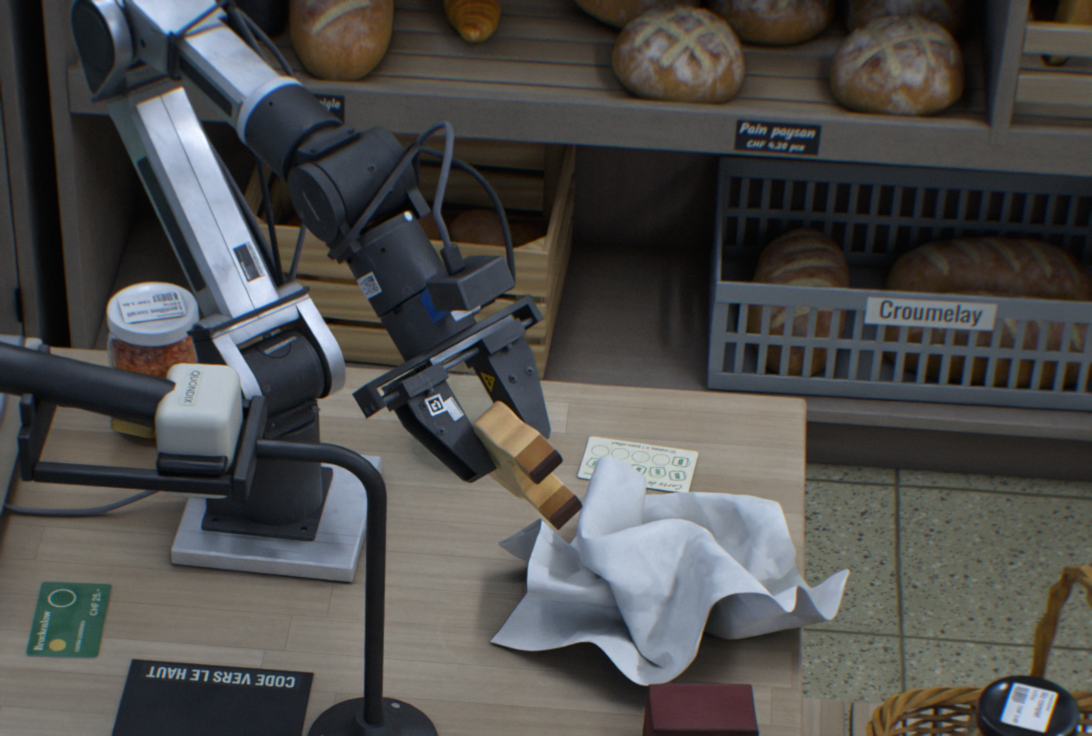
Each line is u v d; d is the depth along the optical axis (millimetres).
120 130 2267
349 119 3627
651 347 3942
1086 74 3690
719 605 2238
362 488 2382
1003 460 3903
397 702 2203
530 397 2096
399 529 2371
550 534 2282
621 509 2277
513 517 2384
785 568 2274
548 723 2202
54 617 2284
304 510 2340
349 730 2164
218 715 2202
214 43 2150
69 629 2274
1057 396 3830
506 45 3726
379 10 3647
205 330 2240
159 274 4056
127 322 2381
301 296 2286
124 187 4065
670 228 4100
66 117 3664
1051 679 3621
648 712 2155
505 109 3597
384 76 3672
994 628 3691
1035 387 3827
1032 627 3693
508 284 2015
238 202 2319
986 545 3813
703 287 4049
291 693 2221
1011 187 3975
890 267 4072
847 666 3634
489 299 2008
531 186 4033
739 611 2216
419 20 3770
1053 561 3790
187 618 2286
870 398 3863
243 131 2113
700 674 2245
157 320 2386
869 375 3884
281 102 2095
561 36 3744
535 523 2298
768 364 3866
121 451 2443
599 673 2245
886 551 3801
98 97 2229
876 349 3808
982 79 3678
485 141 3998
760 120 3572
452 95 3592
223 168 2312
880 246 4086
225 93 2126
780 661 2257
